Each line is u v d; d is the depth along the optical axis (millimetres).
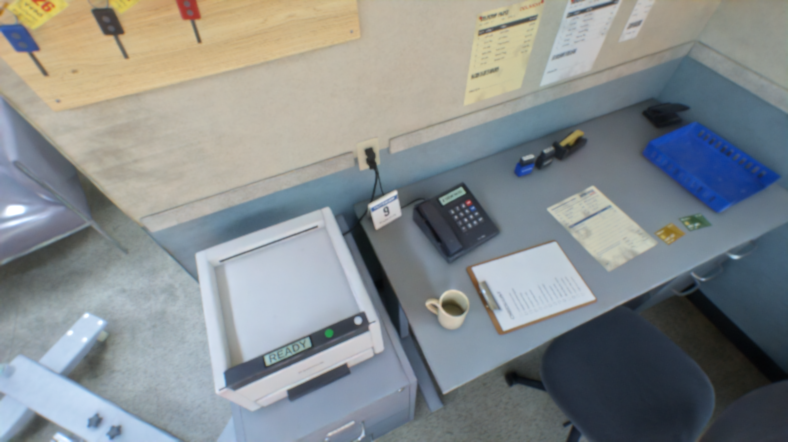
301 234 1035
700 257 1161
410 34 912
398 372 1006
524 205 1292
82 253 2085
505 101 1244
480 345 1014
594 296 1088
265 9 724
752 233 1209
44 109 714
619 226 1232
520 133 1418
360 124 1057
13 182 1756
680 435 1121
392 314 1683
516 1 970
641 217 1253
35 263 2053
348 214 1347
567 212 1269
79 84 691
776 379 1611
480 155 1416
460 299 1026
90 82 695
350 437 1232
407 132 1160
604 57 1289
